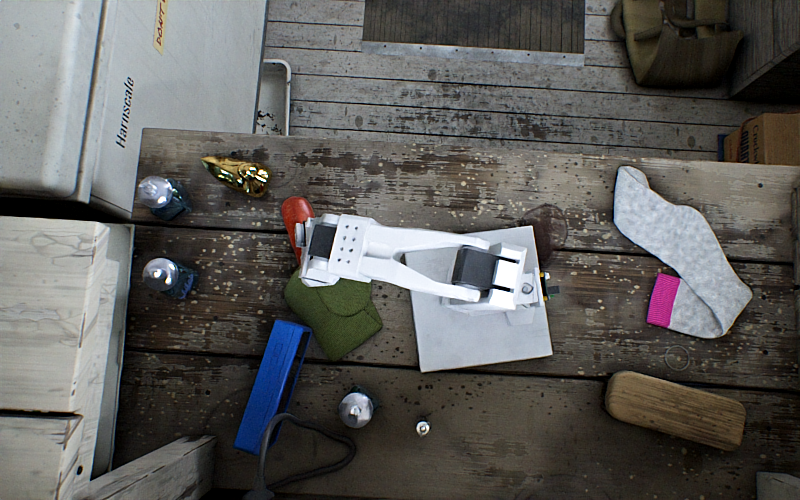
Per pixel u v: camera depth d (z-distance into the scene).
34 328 0.386
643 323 0.716
